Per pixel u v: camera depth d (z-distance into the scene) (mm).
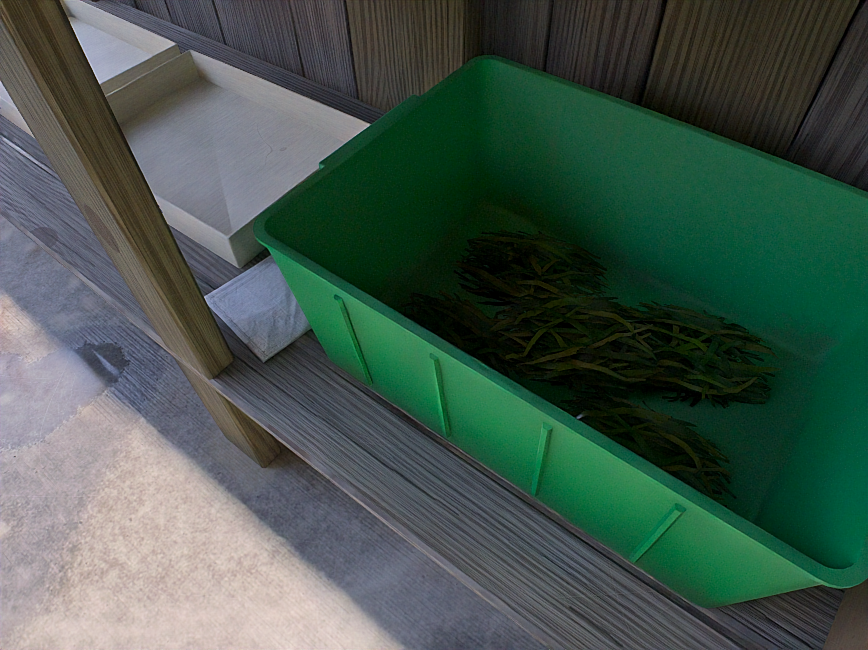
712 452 569
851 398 494
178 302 565
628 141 634
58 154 453
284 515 808
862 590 471
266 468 851
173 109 987
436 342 436
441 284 728
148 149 920
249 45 1181
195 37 1150
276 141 921
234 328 697
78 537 794
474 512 561
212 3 1164
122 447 876
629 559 520
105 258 781
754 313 660
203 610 734
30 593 749
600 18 706
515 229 783
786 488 512
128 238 489
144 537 793
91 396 932
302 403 638
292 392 647
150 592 749
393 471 588
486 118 728
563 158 698
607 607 505
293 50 1106
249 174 873
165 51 1014
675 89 706
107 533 797
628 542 490
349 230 618
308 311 582
